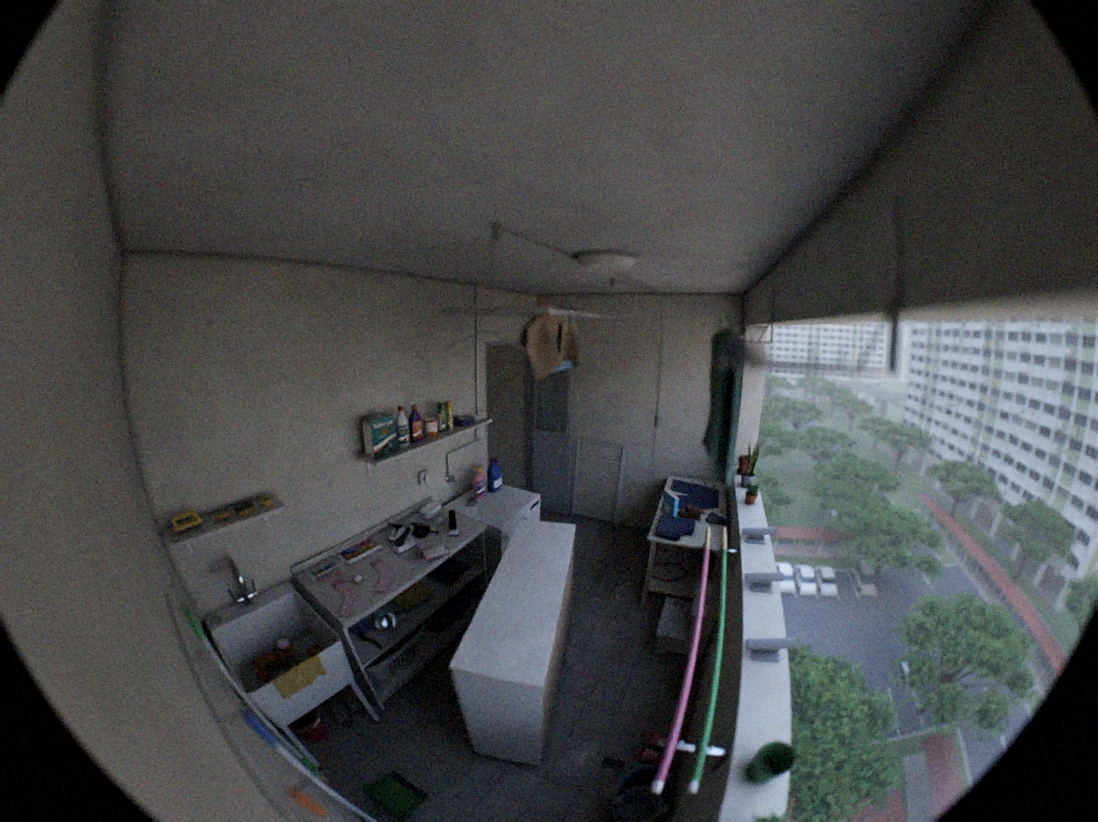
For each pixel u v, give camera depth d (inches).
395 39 10.72
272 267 52.39
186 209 22.32
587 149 23.17
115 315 23.59
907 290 13.97
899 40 5.29
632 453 137.15
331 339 66.43
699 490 113.84
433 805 26.44
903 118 9.94
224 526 38.51
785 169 21.35
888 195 14.63
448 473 102.63
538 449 153.39
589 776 36.06
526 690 35.89
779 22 7.93
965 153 6.01
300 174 22.88
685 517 96.21
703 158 22.54
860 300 21.44
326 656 38.12
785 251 46.86
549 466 151.69
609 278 95.07
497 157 24.64
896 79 7.59
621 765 39.35
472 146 22.60
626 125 19.33
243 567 44.23
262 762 9.22
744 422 108.91
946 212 8.81
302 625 49.36
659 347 128.94
